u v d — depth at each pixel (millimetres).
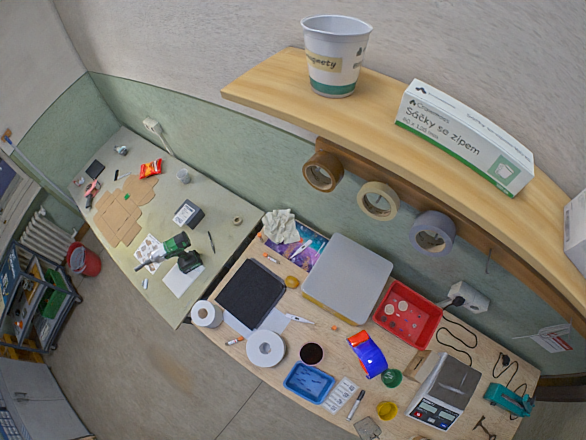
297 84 347
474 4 164
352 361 840
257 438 1346
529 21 121
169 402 1450
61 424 945
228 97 357
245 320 910
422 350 756
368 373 722
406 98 258
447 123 245
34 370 1155
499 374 726
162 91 879
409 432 686
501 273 534
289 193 983
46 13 532
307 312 930
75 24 688
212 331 907
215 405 1458
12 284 992
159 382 1518
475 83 265
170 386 1509
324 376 813
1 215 1078
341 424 732
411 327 873
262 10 364
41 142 1161
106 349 1609
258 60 495
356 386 795
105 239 1260
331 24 275
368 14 279
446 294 831
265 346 879
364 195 598
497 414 639
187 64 637
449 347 823
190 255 1115
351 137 292
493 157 229
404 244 764
